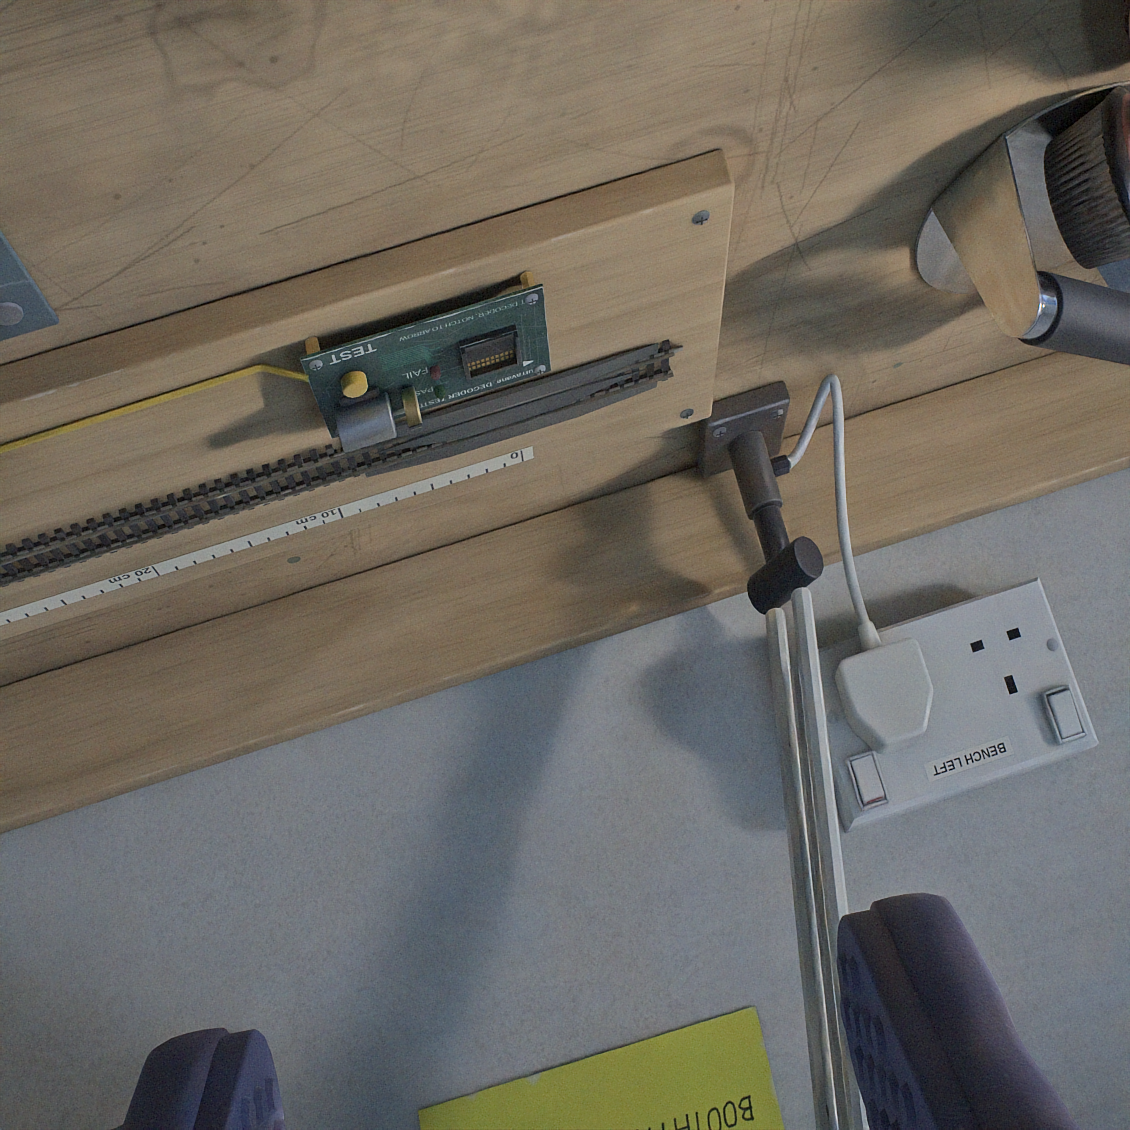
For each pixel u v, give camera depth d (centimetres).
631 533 79.5
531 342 58.7
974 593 79.4
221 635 78.4
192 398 56.6
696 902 74.3
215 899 75.3
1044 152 61.5
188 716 76.9
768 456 76.1
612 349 63.2
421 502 70.3
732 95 53.6
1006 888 73.9
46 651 76.2
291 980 73.8
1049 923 73.2
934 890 74.0
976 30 54.7
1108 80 60.3
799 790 69.2
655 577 78.6
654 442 76.8
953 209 63.2
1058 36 56.6
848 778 73.2
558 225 55.1
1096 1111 70.1
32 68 42.6
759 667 78.5
